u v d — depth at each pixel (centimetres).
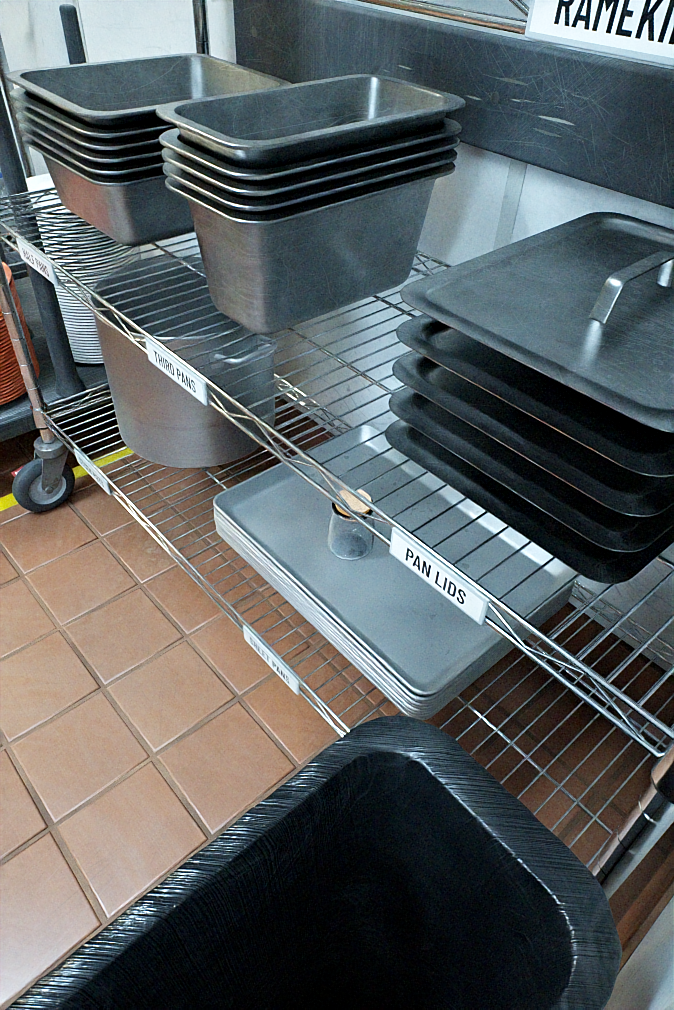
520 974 49.1
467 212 99.6
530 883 46.4
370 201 77.9
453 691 86.1
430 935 60.9
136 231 96.1
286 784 49.8
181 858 97.5
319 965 71.3
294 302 79.5
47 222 133.5
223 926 49.7
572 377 48.5
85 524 145.3
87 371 154.1
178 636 125.1
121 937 42.5
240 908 50.0
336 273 81.3
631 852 52.3
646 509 49.4
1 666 119.4
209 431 117.3
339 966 76.0
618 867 54.2
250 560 102.6
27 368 127.4
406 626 91.5
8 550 139.3
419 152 76.9
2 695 115.3
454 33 87.4
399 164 77.7
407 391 66.2
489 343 51.7
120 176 89.9
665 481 51.8
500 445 61.4
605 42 30.4
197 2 114.4
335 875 61.2
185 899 44.3
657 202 77.6
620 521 54.6
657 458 47.9
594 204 85.2
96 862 96.8
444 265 99.0
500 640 87.7
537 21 32.2
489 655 88.1
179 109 72.4
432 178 80.1
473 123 90.5
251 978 59.4
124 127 87.1
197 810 102.4
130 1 139.3
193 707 114.7
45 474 141.0
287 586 96.1
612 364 51.2
